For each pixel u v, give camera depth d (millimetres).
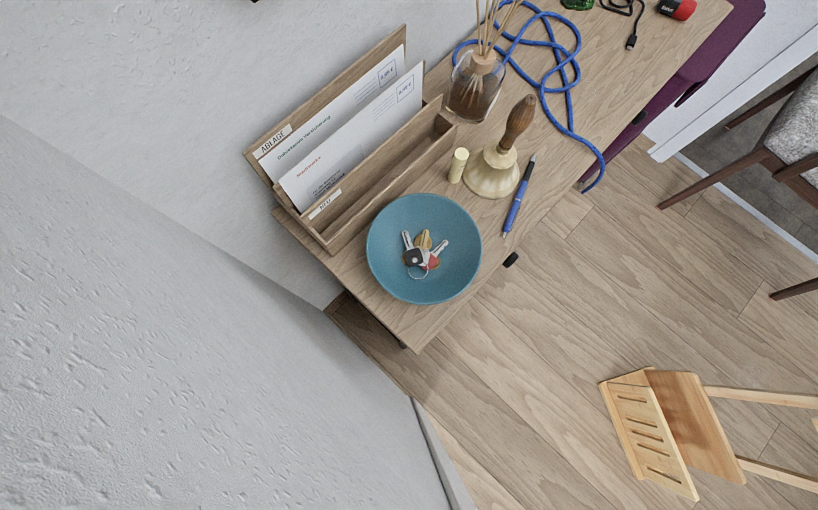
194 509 93
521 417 1199
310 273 858
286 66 365
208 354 179
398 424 501
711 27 606
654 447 1169
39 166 203
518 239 506
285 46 347
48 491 68
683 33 601
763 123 1500
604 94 568
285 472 146
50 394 86
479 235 461
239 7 288
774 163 1009
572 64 581
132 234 238
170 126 315
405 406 810
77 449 80
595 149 532
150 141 310
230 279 380
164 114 303
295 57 366
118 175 310
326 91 400
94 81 248
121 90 265
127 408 103
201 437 120
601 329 1276
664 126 1329
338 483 178
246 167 426
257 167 405
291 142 413
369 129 452
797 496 1160
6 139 196
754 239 1373
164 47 266
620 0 615
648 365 1249
